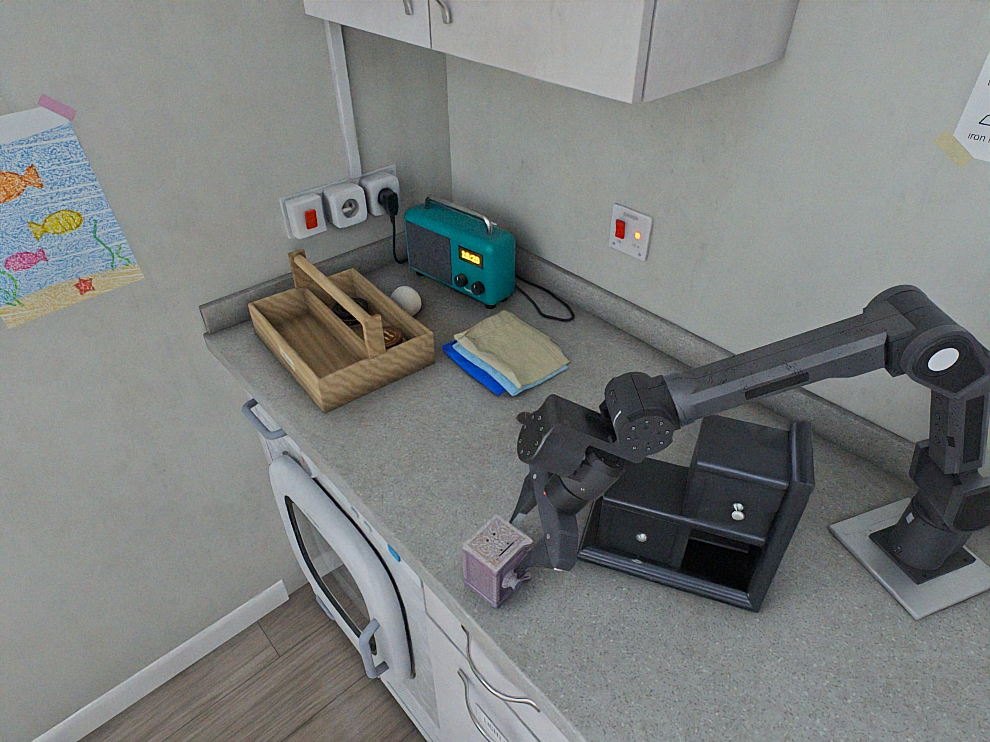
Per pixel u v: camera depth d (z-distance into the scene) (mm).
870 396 963
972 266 793
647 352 1215
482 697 958
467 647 843
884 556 846
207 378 1319
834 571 837
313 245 1344
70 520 1260
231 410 1396
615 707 700
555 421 629
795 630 772
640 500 780
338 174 1307
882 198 835
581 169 1200
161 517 1402
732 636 765
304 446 1034
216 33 1040
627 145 1099
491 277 1269
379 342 1075
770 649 753
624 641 760
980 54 704
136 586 1443
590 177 1192
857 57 790
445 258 1324
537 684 720
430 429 1046
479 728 912
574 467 657
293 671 1649
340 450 1008
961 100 732
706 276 1091
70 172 991
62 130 961
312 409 1084
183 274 1185
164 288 1173
